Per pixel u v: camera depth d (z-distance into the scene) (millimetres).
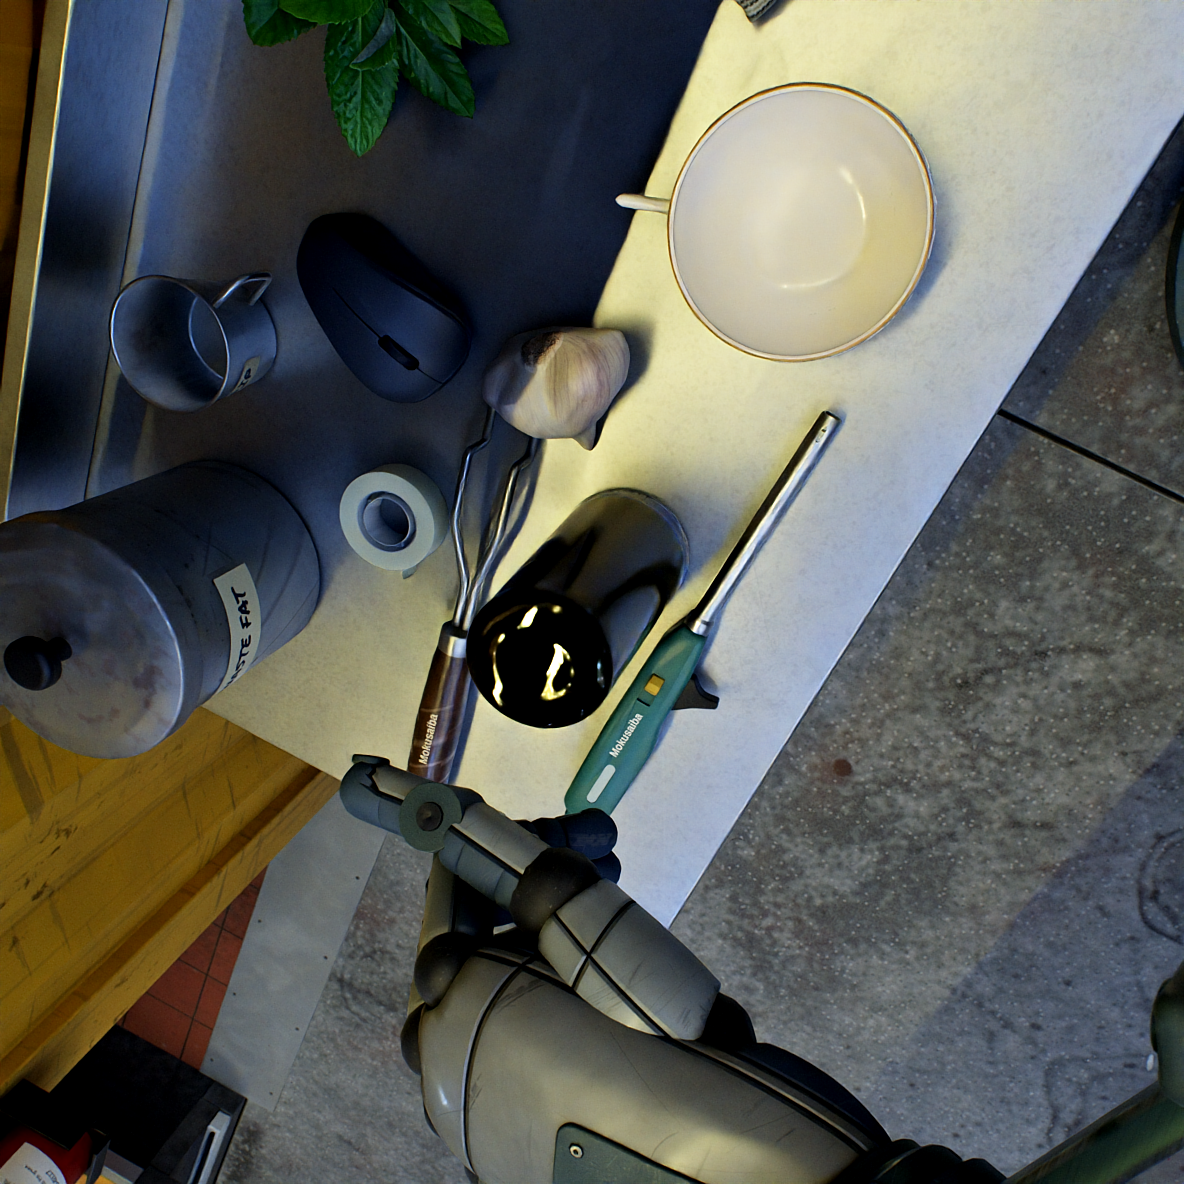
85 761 825
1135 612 1288
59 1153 925
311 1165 2225
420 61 429
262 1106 2184
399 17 416
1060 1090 1609
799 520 487
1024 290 422
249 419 547
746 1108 190
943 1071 1657
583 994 207
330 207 488
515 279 478
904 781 1470
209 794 1176
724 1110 190
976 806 1454
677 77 426
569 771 581
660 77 427
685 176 396
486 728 585
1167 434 1198
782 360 405
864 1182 179
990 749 1414
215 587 487
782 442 474
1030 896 1488
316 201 489
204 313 528
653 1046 199
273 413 541
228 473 547
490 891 229
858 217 423
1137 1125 148
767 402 469
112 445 578
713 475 489
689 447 487
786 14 406
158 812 1095
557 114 444
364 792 243
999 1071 1627
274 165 488
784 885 1598
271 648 553
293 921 1930
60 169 459
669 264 456
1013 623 1336
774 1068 197
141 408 563
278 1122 2196
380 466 533
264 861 1388
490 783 600
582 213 458
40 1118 932
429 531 522
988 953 1546
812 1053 1717
